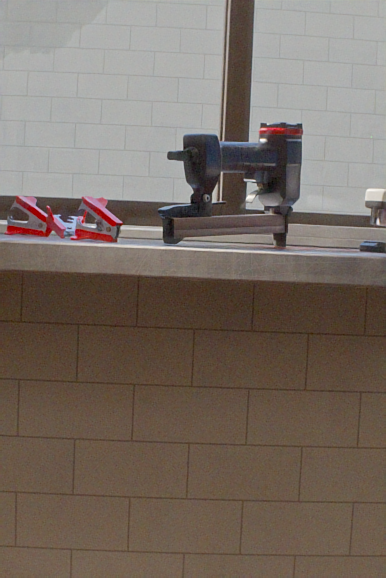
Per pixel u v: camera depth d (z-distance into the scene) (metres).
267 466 1.577
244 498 1.577
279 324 1.566
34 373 1.550
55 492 1.561
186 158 1.318
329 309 1.569
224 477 1.574
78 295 1.547
